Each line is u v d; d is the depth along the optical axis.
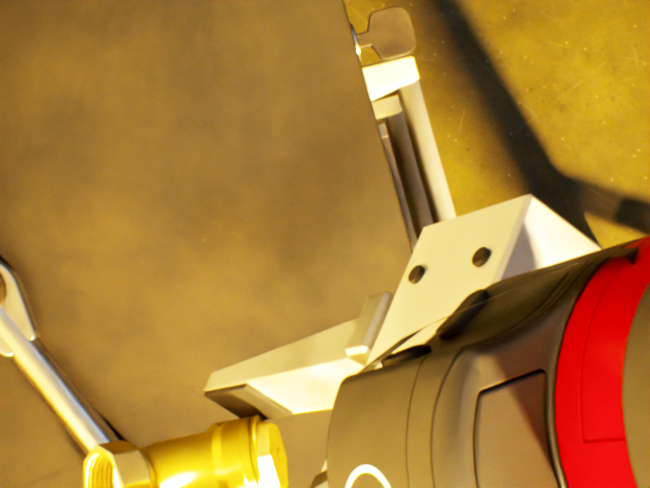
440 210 0.829
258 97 0.738
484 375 0.293
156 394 0.723
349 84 0.740
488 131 1.747
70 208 0.730
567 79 1.756
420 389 0.299
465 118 1.748
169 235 0.730
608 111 1.754
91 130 0.734
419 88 0.832
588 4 1.765
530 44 1.759
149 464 0.511
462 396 0.290
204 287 0.728
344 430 0.322
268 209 0.733
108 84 0.736
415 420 0.297
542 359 0.301
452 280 0.410
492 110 1.750
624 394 0.273
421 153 0.832
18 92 0.734
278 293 0.729
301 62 0.740
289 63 0.740
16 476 0.717
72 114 0.734
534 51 1.758
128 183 0.732
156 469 0.512
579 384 0.292
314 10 0.743
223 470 0.505
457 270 0.411
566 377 0.296
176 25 0.740
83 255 0.728
